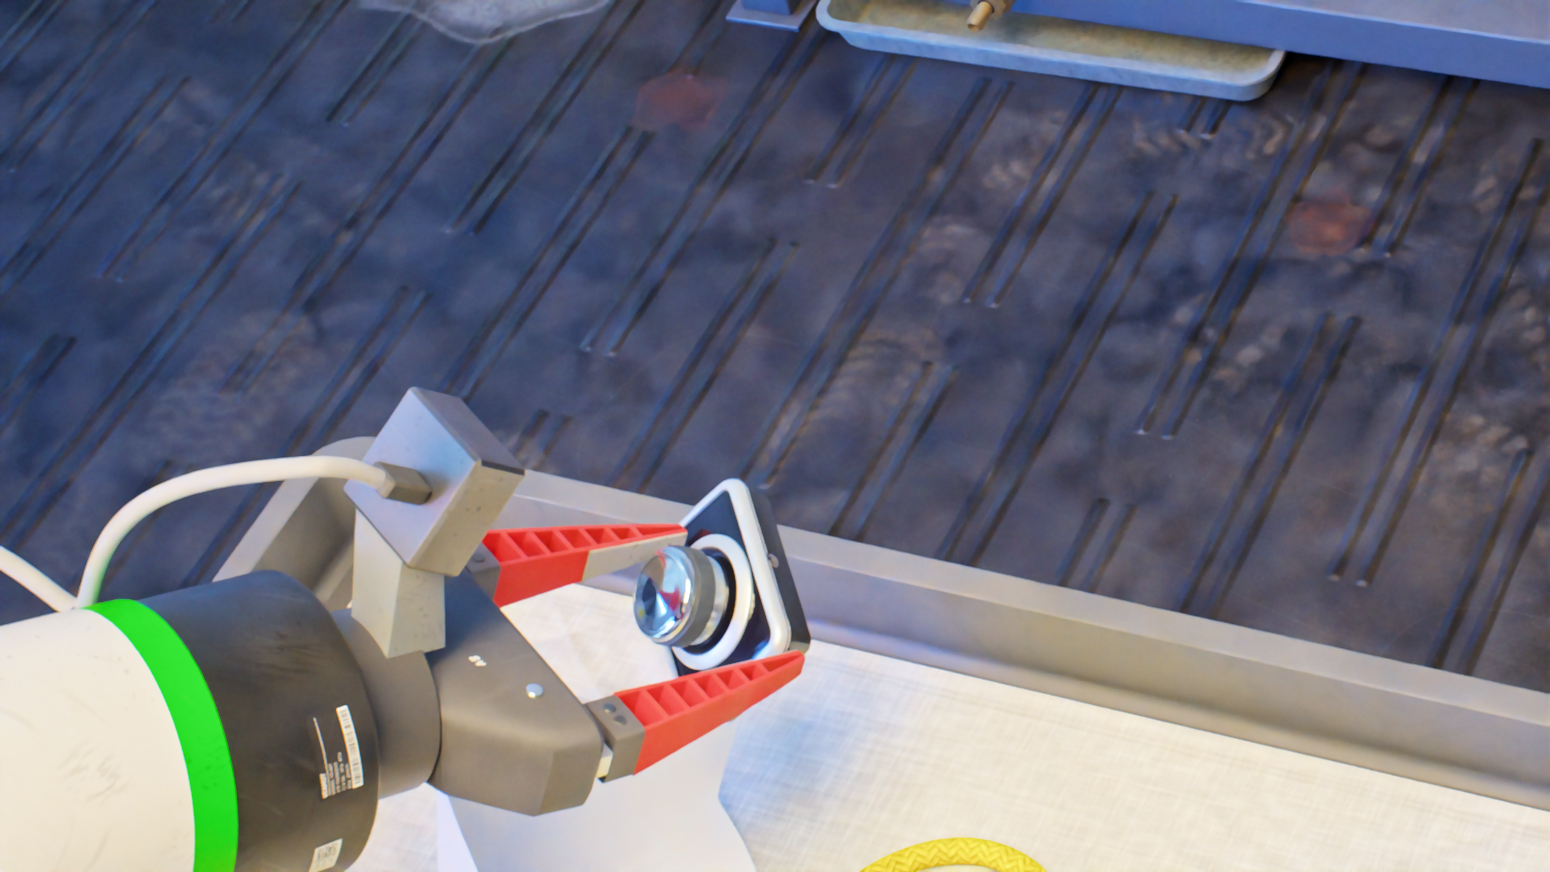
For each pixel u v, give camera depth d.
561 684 1.132
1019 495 2.535
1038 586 1.353
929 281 2.713
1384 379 2.548
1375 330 2.584
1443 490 2.461
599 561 1.219
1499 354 2.543
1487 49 2.654
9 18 3.195
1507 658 2.345
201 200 2.955
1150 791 1.328
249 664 1.052
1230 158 2.747
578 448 2.657
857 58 2.922
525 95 2.972
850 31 2.889
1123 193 2.742
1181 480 2.515
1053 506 2.521
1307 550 2.446
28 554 2.690
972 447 2.578
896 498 2.557
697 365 2.697
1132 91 2.826
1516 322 2.563
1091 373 2.609
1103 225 2.721
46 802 0.994
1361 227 2.664
